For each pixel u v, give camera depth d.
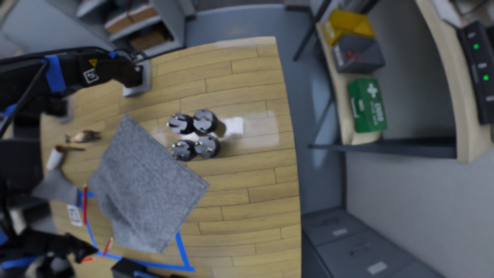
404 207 0.440
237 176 0.285
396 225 0.471
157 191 0.281
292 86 0.992
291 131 0.285
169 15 0.662
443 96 0.255
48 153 0.285
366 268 0.388
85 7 0.352
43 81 0.088
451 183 0.244
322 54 0.978
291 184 0.285
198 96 0.285
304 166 0.992
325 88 0.992
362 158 0.749
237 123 0.285
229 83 0.285
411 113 0.398
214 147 0.206
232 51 0.285
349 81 0.572
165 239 0.279
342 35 0.478
